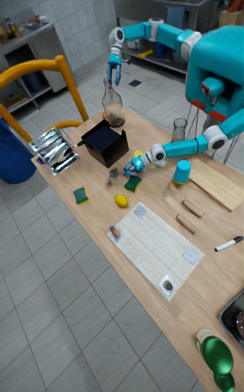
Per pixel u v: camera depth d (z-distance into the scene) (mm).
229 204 747
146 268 674
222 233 711
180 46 894
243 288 591
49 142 938
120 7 2586
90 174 978
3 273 1645
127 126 1130
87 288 1465
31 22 2380
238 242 684
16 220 1922
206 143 771
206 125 1072
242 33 710
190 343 560
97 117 1228
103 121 974
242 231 702
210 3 1938
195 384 1093
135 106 2601
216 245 692
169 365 1154
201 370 525
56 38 2510
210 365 452
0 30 2147
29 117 2912
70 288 1486
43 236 1771
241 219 726
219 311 588
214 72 748
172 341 569
